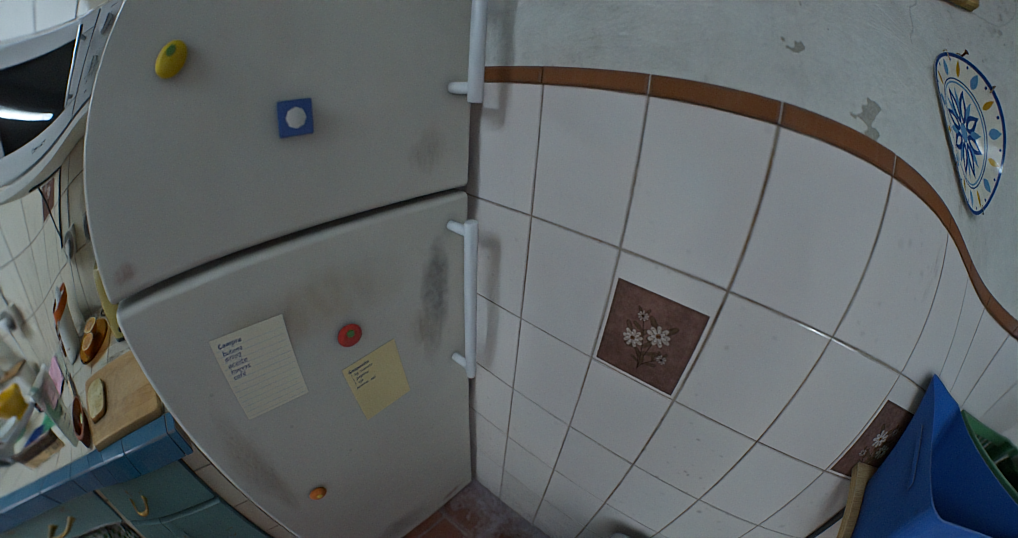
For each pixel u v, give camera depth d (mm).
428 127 440
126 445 177
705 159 321
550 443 687
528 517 930
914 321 161
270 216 315
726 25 247
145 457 207
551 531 867
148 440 225
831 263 250
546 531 889
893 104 134
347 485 550
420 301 553
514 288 597
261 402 363
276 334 362
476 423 895
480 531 902
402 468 682
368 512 635
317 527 509
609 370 510
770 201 285
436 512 951
